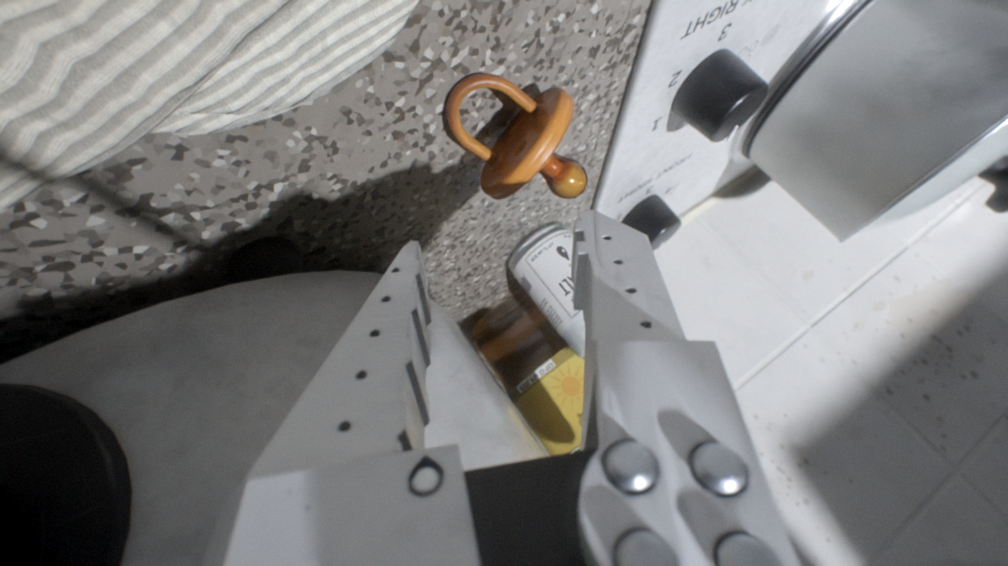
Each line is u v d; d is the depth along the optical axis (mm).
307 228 152
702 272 448
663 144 265
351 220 162
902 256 456
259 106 100
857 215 294
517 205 229
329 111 122
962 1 238
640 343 66
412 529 52
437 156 163
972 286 443
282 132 119
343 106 124
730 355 414
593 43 166
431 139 154
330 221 156
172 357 110
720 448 52
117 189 105
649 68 190
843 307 433
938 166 248
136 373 106
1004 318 429
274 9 80
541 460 61
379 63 120
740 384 403
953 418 391
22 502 89
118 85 75
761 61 256
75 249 110
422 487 55
